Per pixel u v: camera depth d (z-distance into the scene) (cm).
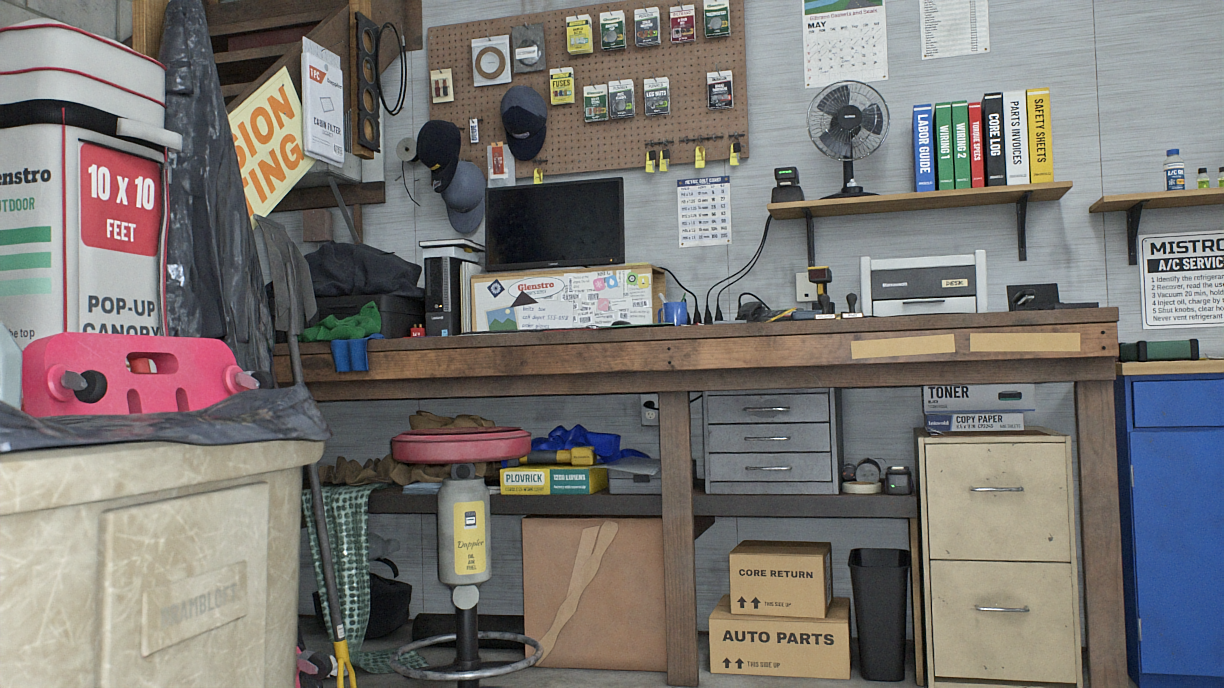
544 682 293.8
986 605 267.8
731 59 343.3
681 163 349.8
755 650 294.9
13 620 54.3
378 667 314.6
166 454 63.2
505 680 296.9
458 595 263.6
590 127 356.7
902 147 329.3
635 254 353.4
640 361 284.1
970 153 303.1
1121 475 278.8
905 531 325.4
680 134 347.5
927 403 308.5
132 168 203.5
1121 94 311.6
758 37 343.6
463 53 371.3
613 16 350.5
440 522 265.4
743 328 275.9
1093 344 251.8
